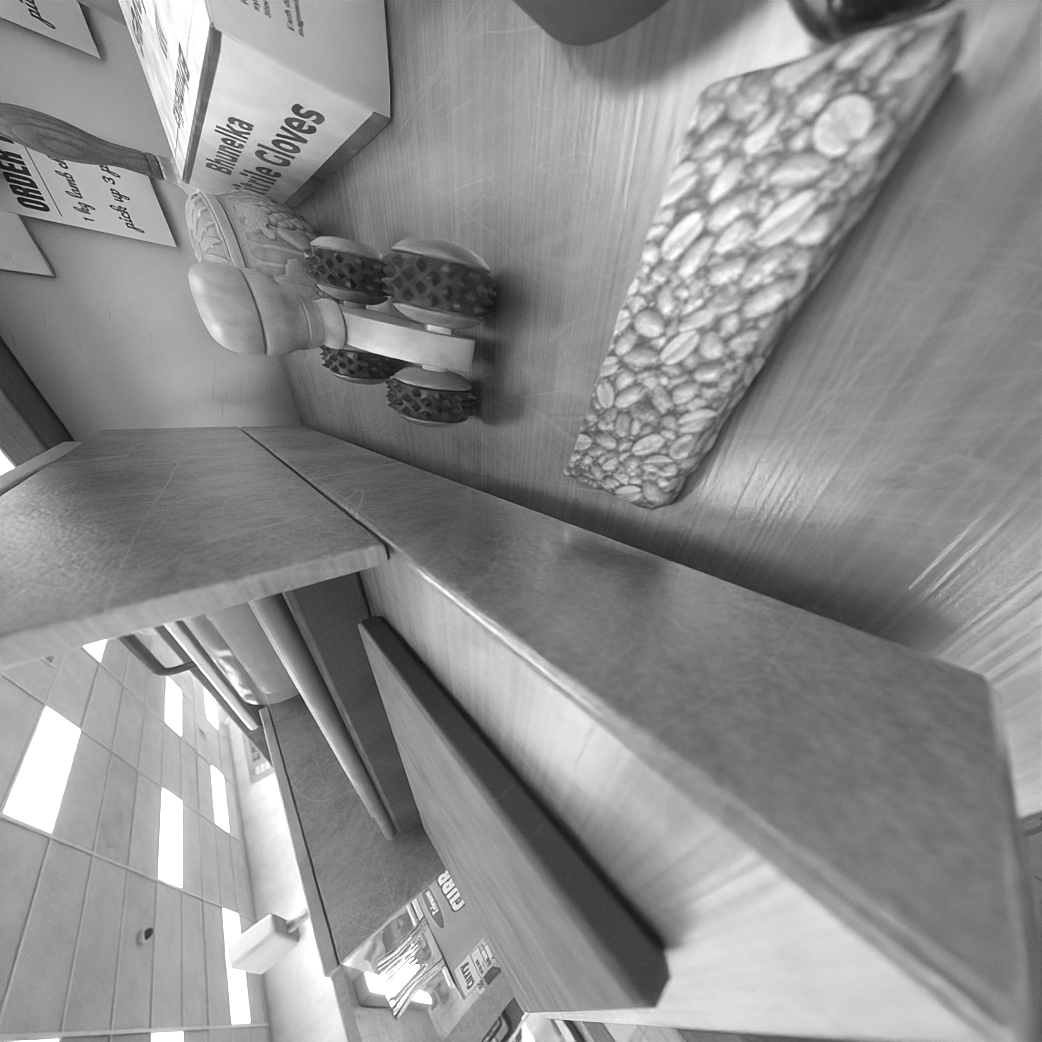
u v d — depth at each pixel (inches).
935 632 3.33
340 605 6.91
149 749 173.27
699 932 2.39
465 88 4.95
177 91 6.92
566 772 3.06
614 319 4.54
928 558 3.18
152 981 113.59
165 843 151.44
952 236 2.51
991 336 2.53
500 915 6.24
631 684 2.56
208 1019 128.97
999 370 2.56
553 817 3.70
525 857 3.39
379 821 12.99
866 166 2.37
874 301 2.88
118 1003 99.90
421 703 4.93
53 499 5.87
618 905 3.03
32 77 11.48
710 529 4.60
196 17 4.97
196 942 142.05
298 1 4.94
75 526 4.85
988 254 2.43
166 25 6.01
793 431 3.58
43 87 11.66
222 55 5.09
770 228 2.79
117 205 13.43
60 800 111.77
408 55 5.47
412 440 10.34
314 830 15.19
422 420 6.63
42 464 8.21
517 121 4.56
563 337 5.21
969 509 2.90
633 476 4.55
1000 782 2.02
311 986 174.01
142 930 117.67
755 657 2.88
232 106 6.19
